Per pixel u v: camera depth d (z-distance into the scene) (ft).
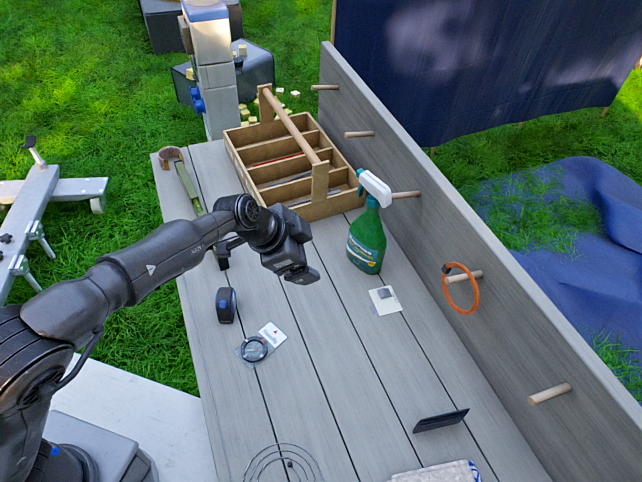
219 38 5.630
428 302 3.405
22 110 9.070
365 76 6.912
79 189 7.044
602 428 2.123
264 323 3.227
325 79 4.402
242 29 11.331
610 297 6.071
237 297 3.368
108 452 2.252
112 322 6.031
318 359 3.056
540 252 7.000
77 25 11.513
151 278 1.418
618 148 9.140
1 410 1.088
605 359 5.856
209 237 1.694
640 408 1.977
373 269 3.488
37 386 1.129
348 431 2.744
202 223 1.678
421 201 3.212
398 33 6.425
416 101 7.638
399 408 2.852
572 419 2.302
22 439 1.372
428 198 3.108
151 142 8.543
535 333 2.404
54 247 6.735
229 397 2.856
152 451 2.792
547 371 2.391
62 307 1.180
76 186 7.087
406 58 6.810
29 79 9.923
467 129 8.731
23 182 7.100
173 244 1.509
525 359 2.543
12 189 6.983
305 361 3.042
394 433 2.747
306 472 2.581
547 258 6.850
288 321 3.246
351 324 3.251
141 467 2.406
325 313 3.304
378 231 3.238
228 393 2.873
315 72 10.642
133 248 1.407
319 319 3.268
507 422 2.819
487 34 7.103
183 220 1.590
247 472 2.569
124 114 8.988
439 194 2.960
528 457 2.684
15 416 1.294
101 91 9.759
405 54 6.744
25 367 1.070
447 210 2.917
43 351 1.106
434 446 2.705
